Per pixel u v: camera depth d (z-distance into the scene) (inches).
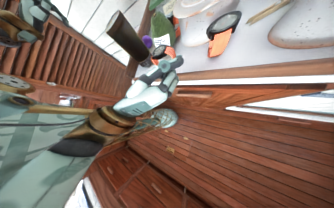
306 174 19.62
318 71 3.44
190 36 6.60
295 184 20.16
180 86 10.16
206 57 6.68
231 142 27.87
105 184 27.76
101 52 23.92
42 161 2.31
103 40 20.62
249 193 23.81
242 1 5.97
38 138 4.91
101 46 23.24
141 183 30.48
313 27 3.37
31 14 7.23
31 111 2.32
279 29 4.23
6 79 6.64
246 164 25.12
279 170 21.76
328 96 8.00
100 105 32.73
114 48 23.07
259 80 4.95
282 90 5.83
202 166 31.11
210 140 31.20
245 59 5.28
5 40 7.07
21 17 7.18
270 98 7.87
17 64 14.02
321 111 13.48
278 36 4.35
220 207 26.53
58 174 2.15
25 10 6.99
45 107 2.54
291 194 20.21
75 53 19.46
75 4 13.31
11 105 2.00
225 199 26.25
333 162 18.16
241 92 7.68
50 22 15.48
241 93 7.95
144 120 27.47
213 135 30.96
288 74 3.96
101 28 17.09
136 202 23.99
